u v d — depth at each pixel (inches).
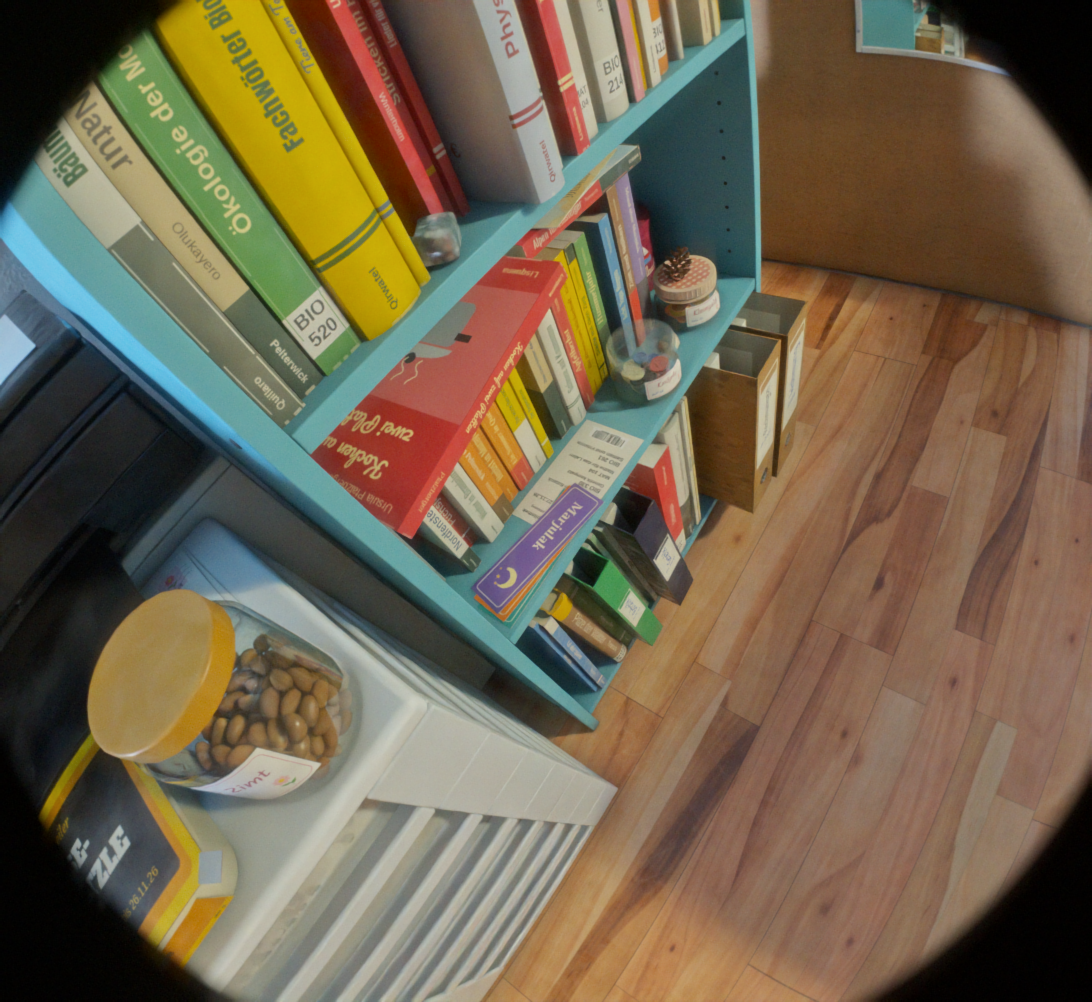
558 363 22.05
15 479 10.57
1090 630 26.47
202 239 8.16
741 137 21.86
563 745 32.18
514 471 22.71
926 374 39.72
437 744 12.26
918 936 21.37
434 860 15.26
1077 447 32.68
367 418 17.02
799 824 26.29
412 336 11.59
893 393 39.64
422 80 11.36
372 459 16.13
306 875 9.88
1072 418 33.92
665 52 15.64
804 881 24.69
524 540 22.02
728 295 27.22
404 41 10.68
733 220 25.49
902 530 33.60
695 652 33.17
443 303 11.95
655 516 23.37
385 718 10.84
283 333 9.90
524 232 13.17
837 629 31.44
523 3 10.89
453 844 15.01
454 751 13.01
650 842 27.85
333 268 9.89
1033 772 23.79
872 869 24.03
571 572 22.94
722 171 23.70
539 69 12.16
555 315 20.96
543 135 11.69
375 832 13.15
